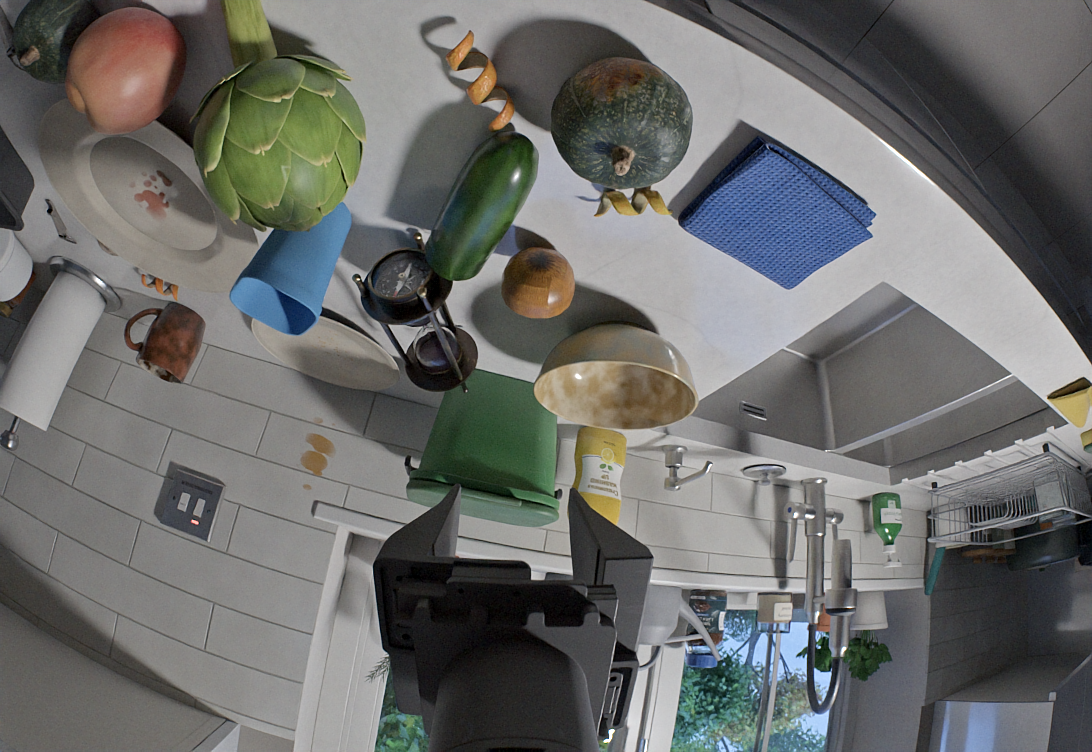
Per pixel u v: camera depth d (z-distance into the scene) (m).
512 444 0.509
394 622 0.161
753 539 0.751
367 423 0.654
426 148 0.267
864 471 0.740
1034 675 0.622
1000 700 0.544
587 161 0.208
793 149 0.219
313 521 0.574
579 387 0.475
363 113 0.244
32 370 0.390
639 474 0.743
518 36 0.192
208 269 0.396
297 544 0.555
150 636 0.429
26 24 0.111
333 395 0.656
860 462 0.746
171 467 0.535
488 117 0.241
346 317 0.482
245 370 0.628
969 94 0.701
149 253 0.381
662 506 0.730
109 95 0.149
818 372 0.797
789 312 0.352
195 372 0.601
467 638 0.145
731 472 0.774
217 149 0.169
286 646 0.492
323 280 0.290
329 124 0.189
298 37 0.195
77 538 0.439
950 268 0.256
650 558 0.169
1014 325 0.281
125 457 0.514
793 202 0.242
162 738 0.298
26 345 0.389
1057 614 0.810
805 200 0.238
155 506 0.506
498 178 0.234
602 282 0.365
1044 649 0.799
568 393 0.470
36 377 0.395
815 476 0.740
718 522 0.746
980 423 0.576
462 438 0.497
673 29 0.175
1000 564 0.966
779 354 0.783
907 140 0.297
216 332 0.578
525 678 0.126
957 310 0.291
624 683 0.173
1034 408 0.470
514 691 0.120
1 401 0.350
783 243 0.274
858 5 0.646
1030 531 0.803
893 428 0.604
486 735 0.102
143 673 0.402
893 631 0.884
